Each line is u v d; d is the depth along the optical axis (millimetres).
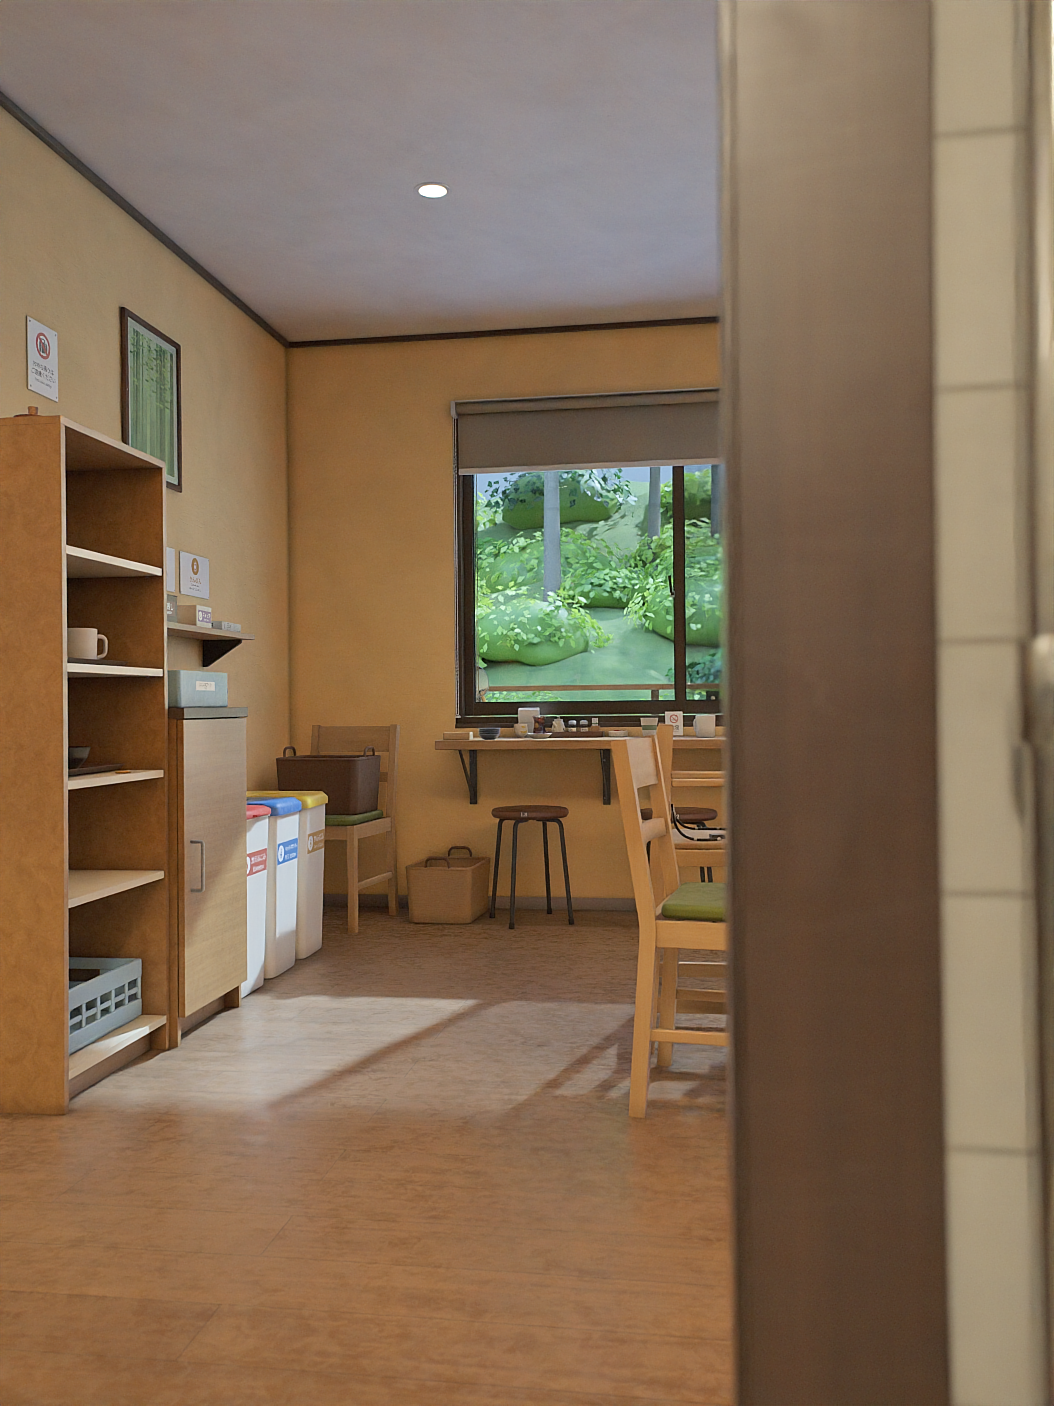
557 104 3190
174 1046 3053
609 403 4985
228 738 3341
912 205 457
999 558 464
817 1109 460
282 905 3869
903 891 455
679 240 4124
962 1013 465
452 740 4709
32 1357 1610
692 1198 2089
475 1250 1899
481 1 2727
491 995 3555
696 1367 1563
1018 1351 461
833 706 460
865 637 458
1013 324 464
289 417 5240
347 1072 2824
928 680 454
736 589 467
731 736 480
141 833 3047
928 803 454
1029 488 429
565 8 2757
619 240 4118
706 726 4710
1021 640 428
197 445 4312
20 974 2574
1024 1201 461
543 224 3975
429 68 3007
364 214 3882
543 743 4650
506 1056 2937
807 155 463
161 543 3044
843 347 460
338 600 5200
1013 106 464
